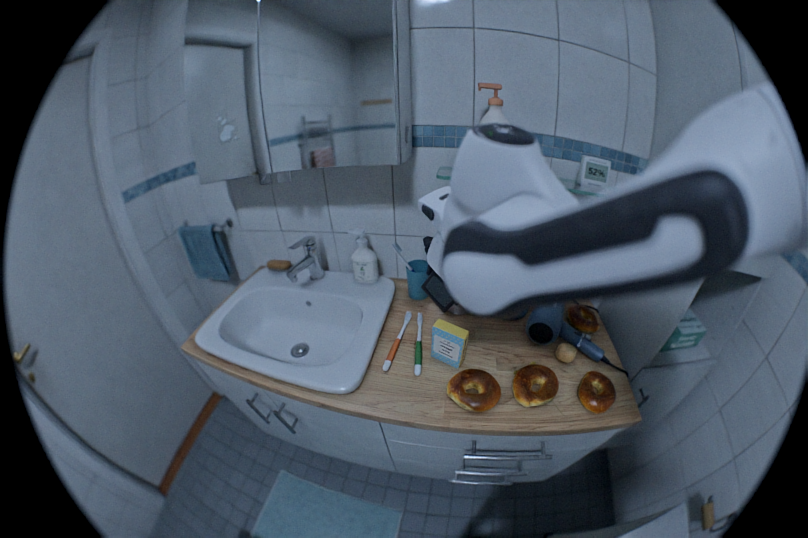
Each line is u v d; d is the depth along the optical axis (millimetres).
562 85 424
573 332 523
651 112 378
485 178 243
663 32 201
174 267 923
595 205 113
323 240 788
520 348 557
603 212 107
